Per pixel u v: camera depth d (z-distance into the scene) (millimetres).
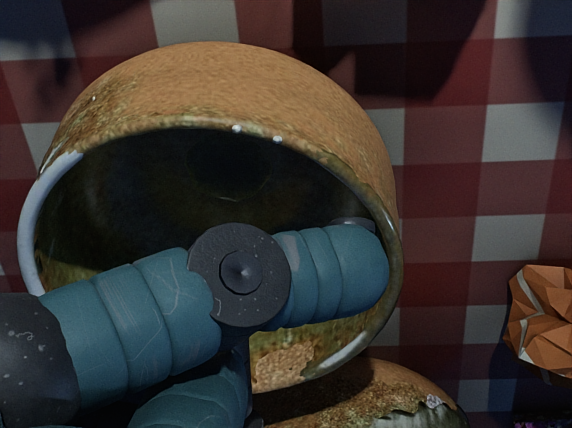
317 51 287
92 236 306
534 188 325
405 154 315
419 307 370
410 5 275
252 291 120
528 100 298
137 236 320
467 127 306
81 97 257
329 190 308
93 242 307
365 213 302
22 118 308
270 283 122
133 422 115
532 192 326
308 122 232
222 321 117
